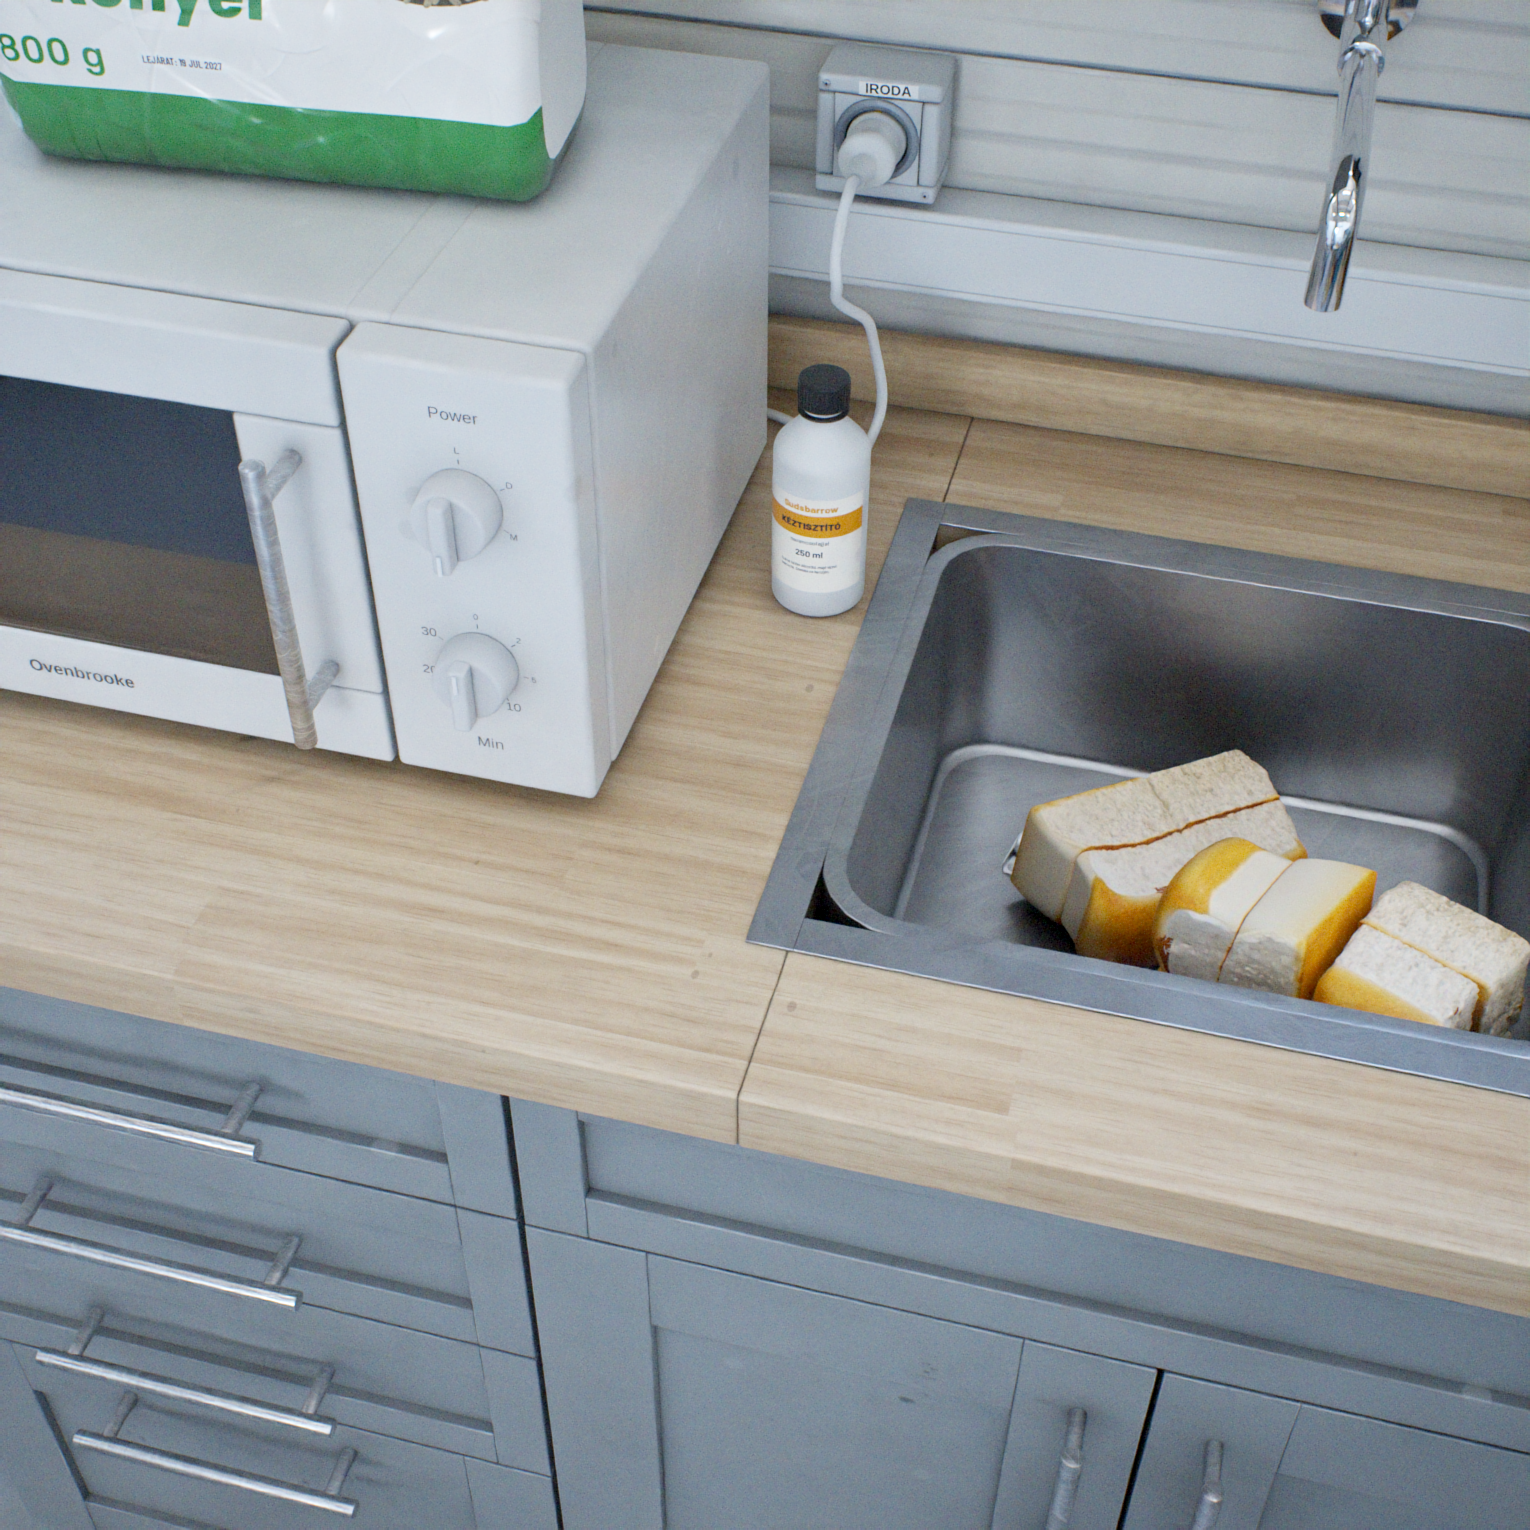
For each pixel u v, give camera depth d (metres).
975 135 1.254
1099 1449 1.104
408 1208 1.119
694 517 1.154
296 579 1.006
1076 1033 0.965
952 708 1.322
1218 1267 0.982
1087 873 1.171
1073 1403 1.080
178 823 1.064
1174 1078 0.945
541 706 1.022
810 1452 1.202
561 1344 1.176
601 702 1.036
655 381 1.022
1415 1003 1.001
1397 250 1.223
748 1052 0.954
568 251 0.971
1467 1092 0.941
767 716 1.132
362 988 0.981
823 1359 1.114
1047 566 1.255
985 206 1.259
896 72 1.203
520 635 0.993
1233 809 1.205
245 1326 1.277
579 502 0.937
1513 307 1.198
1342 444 1.304
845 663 1.168
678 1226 1.063
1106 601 1.260
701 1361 1.164
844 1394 1.148
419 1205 1.114
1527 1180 0.904
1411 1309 0.965
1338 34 1.152
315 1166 1.115
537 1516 1.334
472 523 0.924
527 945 1.003
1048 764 1.343
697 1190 1.050
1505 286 1.193
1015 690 1.321
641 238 0.982
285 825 1.064
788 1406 1.173
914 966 0.992
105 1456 1.466
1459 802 1.286
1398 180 1.206
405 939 1.005
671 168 1.037
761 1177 1.028
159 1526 1.507
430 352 0.905
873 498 1.290
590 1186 1.073
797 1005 0.976
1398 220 1.222
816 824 1.066
